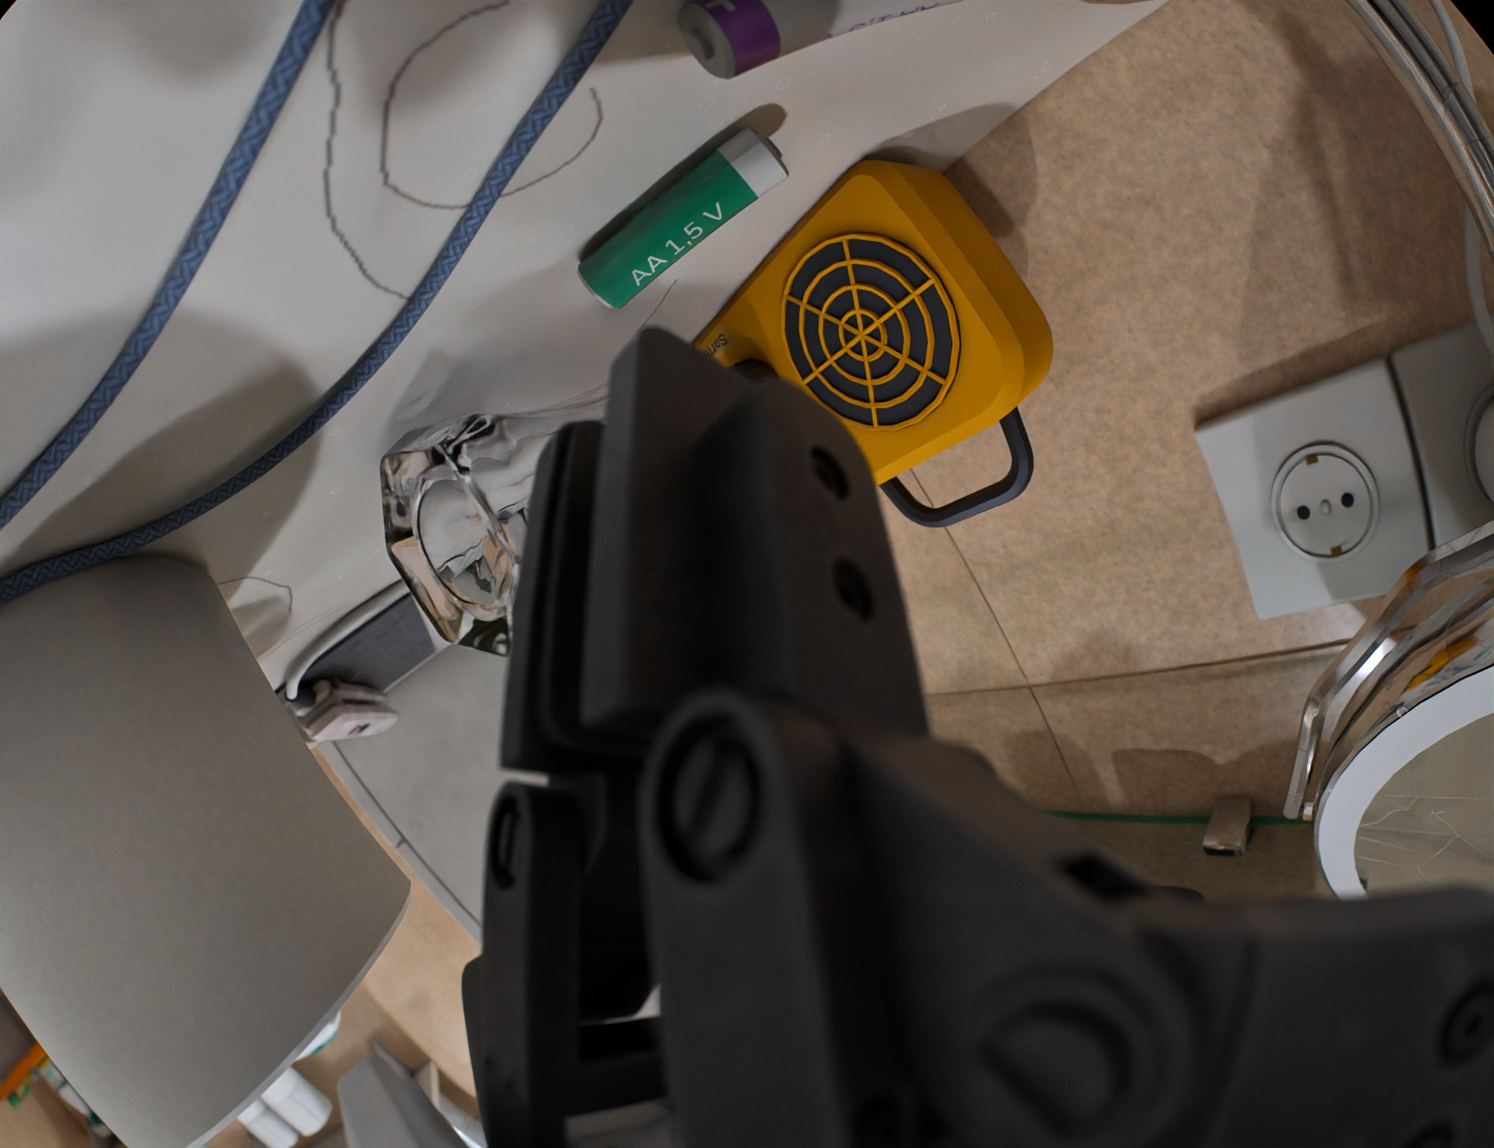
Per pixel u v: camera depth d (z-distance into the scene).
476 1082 0.060
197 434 0.068
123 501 0.061
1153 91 0.095
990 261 0.139
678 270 0.145
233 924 0.061
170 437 0.062
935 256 0.131
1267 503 0.144
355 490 0.136
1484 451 0.056
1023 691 0.299
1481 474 0.061
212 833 0.066
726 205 0.098
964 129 0.134
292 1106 0.644
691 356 0.055
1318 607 0.142
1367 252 0.072
